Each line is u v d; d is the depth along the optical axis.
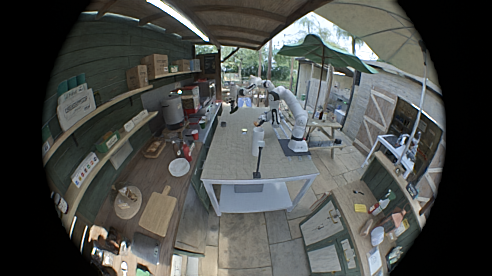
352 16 0.361
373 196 0.497
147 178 0.736
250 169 0.942
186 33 1.336
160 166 0.878
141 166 0.835
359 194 0.575
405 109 1.388
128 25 0.384
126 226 0.332
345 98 4.999
